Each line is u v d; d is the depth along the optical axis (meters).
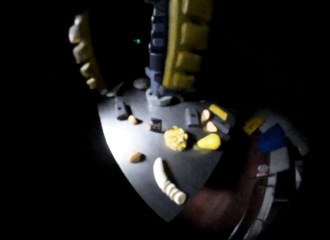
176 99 0.474
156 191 0.201
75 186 0.514
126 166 0.234
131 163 0.244
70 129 0.868
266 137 1.119
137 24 1.155
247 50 0.834
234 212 0.566
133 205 0.641
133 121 0.323
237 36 0.777
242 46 0.853
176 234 0.438
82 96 1.127
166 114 0.394
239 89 1.156
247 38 0.660
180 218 0.595
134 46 1.669
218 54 1.256
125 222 0.464
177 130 0.294
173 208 0.171
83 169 0.727
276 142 0.822
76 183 0.551
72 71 0.872
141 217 0.557
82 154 0.854
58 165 0.539
